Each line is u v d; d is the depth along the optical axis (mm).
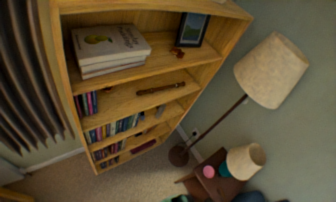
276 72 631
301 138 856
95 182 1342
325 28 587
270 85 667
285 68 604
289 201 925
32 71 330
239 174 974
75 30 492
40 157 1103
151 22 728
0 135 382
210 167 1203
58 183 1200
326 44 611
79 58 423
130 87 870
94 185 1322
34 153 1008
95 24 572
